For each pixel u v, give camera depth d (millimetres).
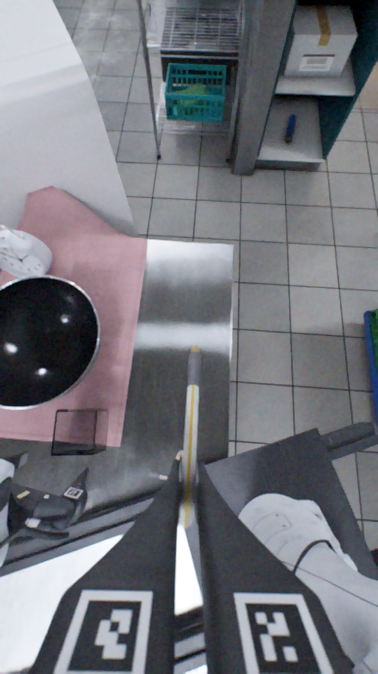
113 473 546
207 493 114
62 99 610
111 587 73
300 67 1435
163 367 609
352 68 1486
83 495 357
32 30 641
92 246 703
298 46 1355
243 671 58
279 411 1438
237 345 1549
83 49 2341
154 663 58
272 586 75
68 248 702
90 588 72
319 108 1910
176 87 1834
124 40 2372
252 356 1527
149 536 90
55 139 666
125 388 595
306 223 1787
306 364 1510
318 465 504
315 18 1351
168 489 115
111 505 529
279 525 396
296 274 1677
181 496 134
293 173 1912
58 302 608
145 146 2003
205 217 1810
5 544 251
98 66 2276
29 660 462
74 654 59
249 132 1625
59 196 775
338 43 1341
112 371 606
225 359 612
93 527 484
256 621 66
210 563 84
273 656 60
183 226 1790
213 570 81
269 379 1488
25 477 545
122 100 2149
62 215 767
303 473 500
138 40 2369
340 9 1371
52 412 581
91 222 789
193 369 158
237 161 1814
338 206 1825
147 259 691
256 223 1791
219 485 496
